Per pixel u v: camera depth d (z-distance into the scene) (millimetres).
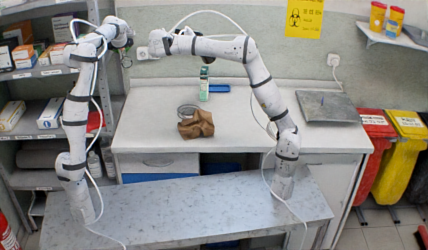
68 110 1232
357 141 1761
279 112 1379
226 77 2144
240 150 1736
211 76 2146
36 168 2270
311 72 2116
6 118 1901
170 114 1930
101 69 1642
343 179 1905
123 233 1481
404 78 2104
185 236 1472
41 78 2123
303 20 1898
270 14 1885
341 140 1765
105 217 1545
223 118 1900
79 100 1223
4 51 1575
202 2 1845
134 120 1891
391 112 2149
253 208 1585
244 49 1228
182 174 1869
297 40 1983
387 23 1671
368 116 2099
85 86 1220
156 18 1903
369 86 2162
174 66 2101
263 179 1615
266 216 1550
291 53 2039
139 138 1772
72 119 1242
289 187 1571
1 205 2138
